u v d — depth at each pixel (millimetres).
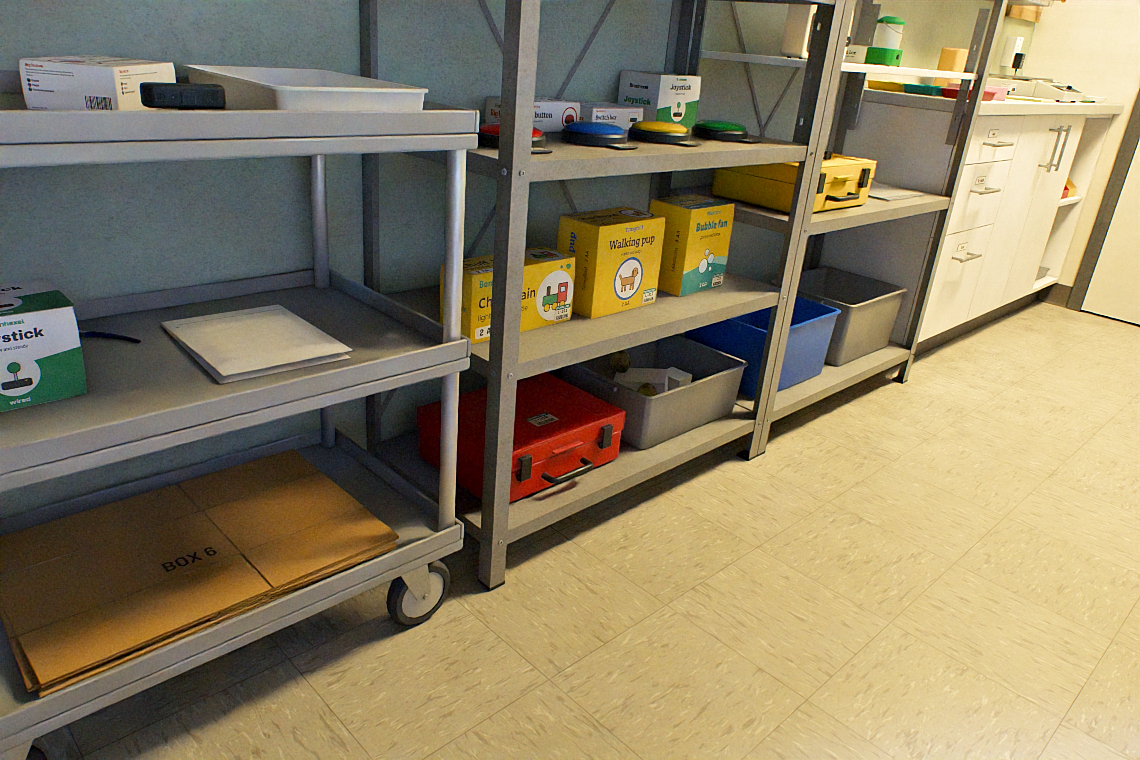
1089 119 3521
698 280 1853
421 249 1702
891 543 1801
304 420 1642
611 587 1576
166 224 1331
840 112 2688
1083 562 1794
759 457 2129
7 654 1061
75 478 1365
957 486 2071
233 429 1015
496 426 1404
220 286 1395
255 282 1437
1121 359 3128
